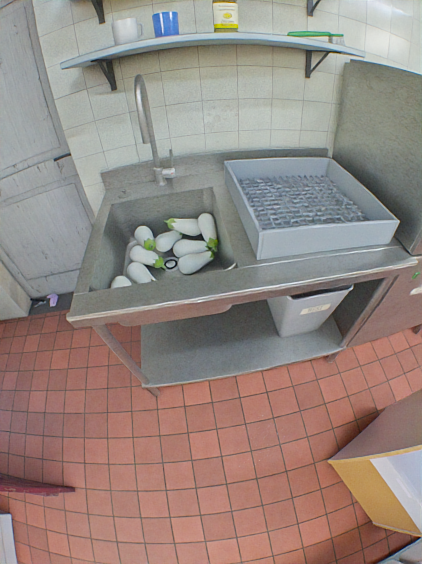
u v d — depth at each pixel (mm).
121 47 470
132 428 1183
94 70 659
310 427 1137
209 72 756
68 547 692
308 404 1219
